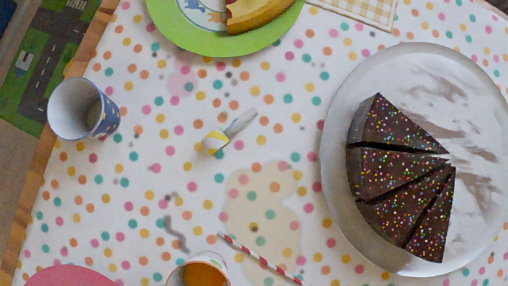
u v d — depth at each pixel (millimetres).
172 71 402
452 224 375
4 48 1150
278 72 402
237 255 384
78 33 1177
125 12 409
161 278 381
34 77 1163
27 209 388
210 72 402
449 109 387
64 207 388
